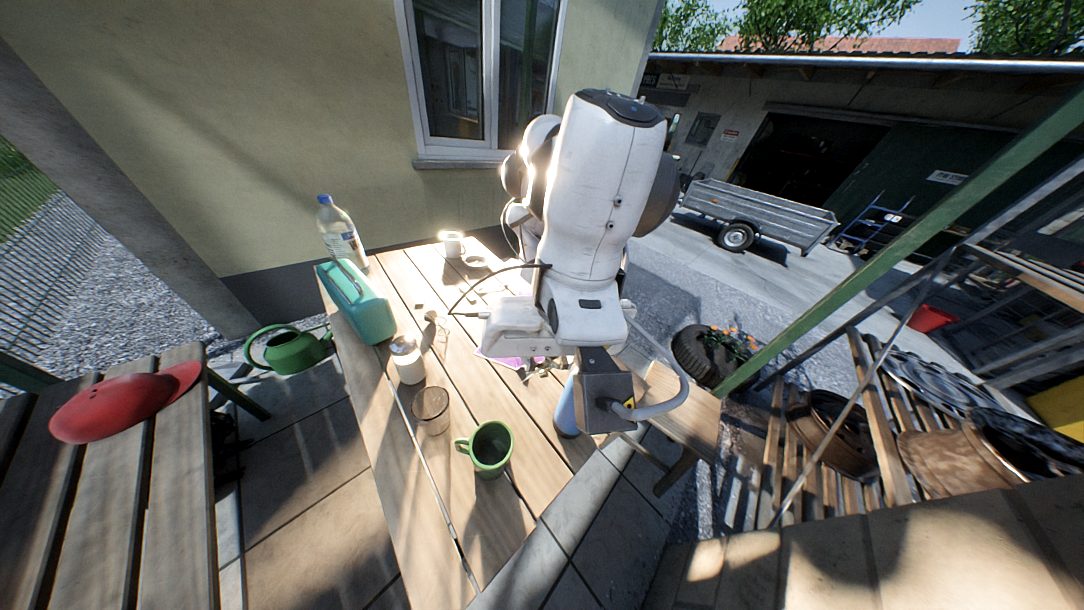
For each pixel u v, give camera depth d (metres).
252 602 0.716
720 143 7.023
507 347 0.289
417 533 0.386
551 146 0.225
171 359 0.811
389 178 1.454
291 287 1.407
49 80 0.719
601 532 0.964
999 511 0.318
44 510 0.524
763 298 2.794
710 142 7.173
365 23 1.074
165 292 1.529
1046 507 0.290
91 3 0.704
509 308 0.271
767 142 8.578
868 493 1.042
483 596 0.794
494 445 0.497
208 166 0.991
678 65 6.604
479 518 0.412
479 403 0.567
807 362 2.022
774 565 0.529
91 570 0.476
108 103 0.793
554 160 0.181
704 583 0.664
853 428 1.247
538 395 0.607
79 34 0.714
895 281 4.065
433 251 1.068
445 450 0.483
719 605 0.579
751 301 2.697
